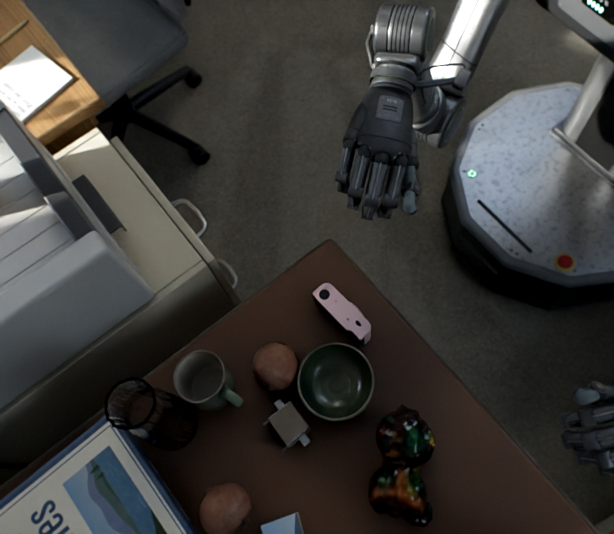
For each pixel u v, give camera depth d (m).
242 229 1.916
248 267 1.866
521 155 1.633
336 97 2.066
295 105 2.070
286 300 1.064
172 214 1.169
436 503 0.925
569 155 1.620
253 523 0.938
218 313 1.282
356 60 2.114
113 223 1.065
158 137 2.071
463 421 0.964
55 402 1.110
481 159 1.639
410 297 1.784
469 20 1.091
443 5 2.164
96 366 1.108
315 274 1.077
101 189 1.168
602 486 1.562
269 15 2.220
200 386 1.014
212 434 0.991
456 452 0.949
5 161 0.992
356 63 2.110
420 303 1.775
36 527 0.918
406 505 0.870
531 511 0.911
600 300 1.644
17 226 0.947
